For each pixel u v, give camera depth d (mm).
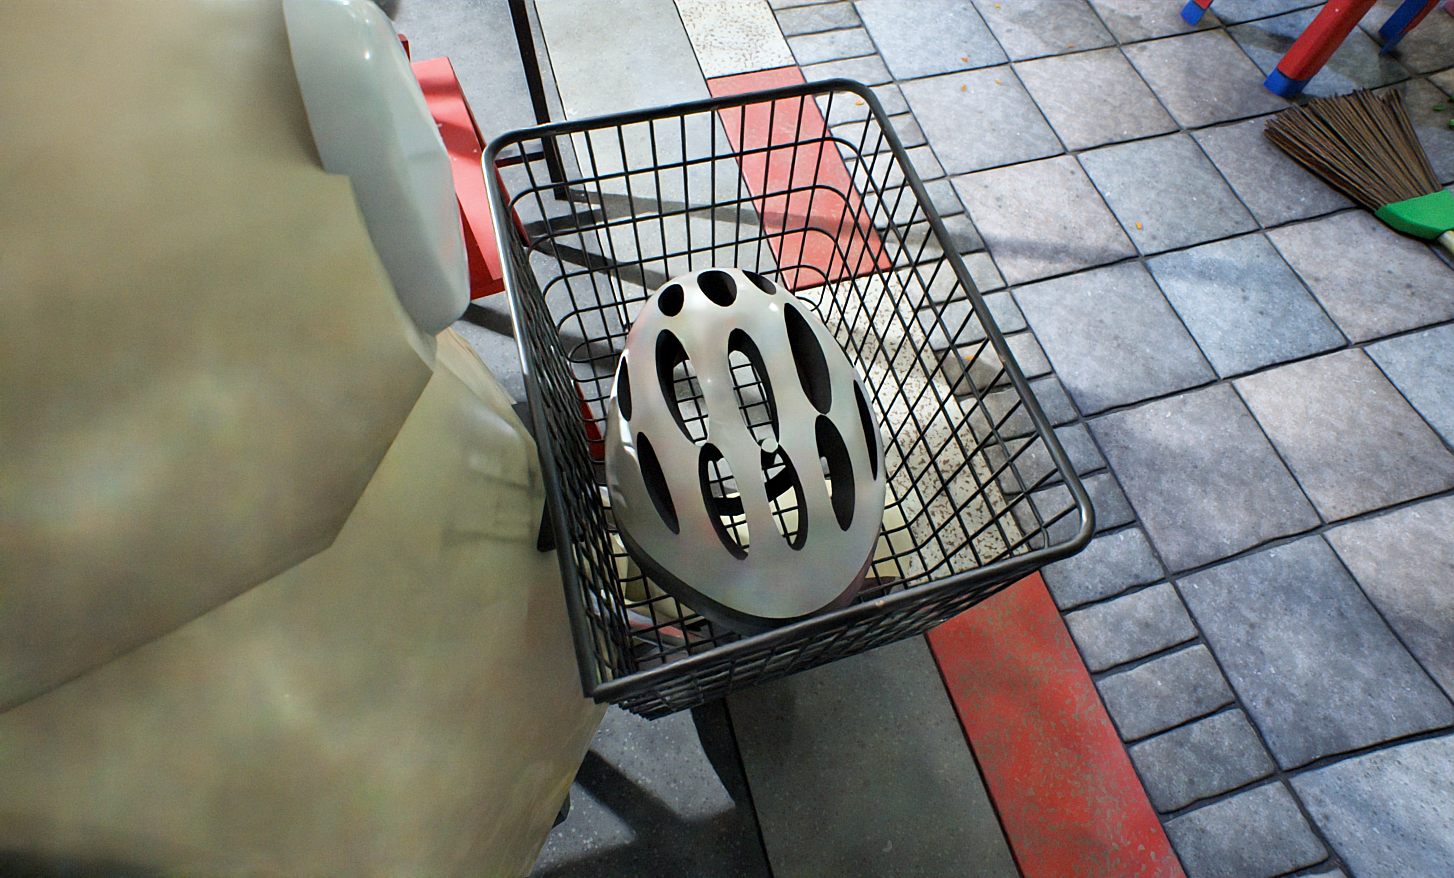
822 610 467
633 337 501
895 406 1331
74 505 166
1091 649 1159
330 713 311
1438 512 1309
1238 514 1282
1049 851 1025
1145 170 1649
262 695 285
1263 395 1397
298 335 189
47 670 202
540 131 445
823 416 459
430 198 231
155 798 269
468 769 410
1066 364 1400
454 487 358
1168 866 1026
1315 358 1445
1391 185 1629
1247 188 1645
